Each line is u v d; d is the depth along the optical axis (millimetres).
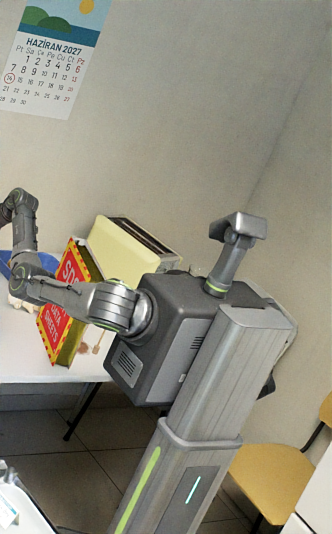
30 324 3422
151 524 2830
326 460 3206
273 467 3853
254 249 4419
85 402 4254
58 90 3643
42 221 3913
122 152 3947
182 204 4260
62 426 4391
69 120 3738
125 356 2801
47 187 3842
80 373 3277
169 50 3816
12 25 3417
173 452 2743
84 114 3760
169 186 4169
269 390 3406
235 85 4078
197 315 2700
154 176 4098
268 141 4338
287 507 3647
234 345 2648
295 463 3933
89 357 3388
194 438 2758
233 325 2631
